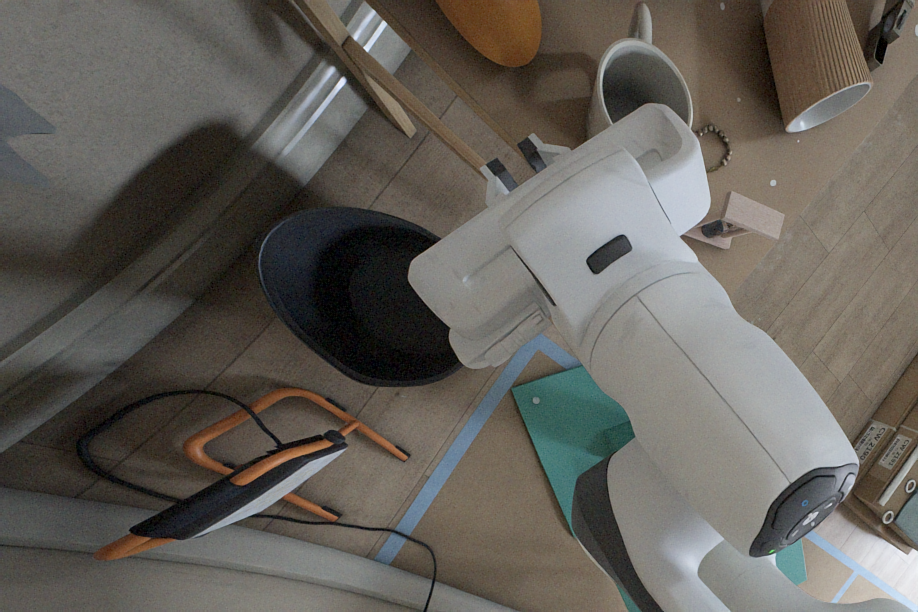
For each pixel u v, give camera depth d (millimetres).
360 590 943
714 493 187
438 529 1095
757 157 464
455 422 1033
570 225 163
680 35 385
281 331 822
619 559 254
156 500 837
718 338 190
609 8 355
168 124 588
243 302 791
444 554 1124
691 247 468
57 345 675
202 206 673
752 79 430
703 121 423
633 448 279
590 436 1216
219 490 629
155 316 738
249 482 695
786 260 1333
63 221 587
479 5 282
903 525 1694
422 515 1063
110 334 709
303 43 650
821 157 501
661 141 245
